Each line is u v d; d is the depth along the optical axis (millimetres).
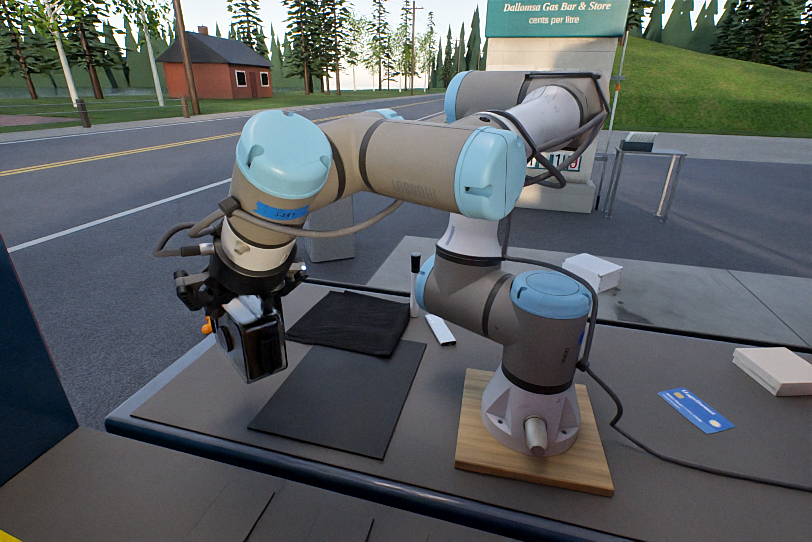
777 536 433
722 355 725
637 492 477
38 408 503
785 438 555
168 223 3963
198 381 638
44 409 510
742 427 571
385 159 305
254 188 278
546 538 440
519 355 483
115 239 3547
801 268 3240
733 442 547
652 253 3476
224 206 289
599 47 3993
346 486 491
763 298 2762
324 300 876
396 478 488
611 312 2553
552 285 472
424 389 630
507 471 485
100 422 1666
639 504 463
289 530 432
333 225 3079
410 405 598
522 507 457
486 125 296
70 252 3267
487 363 692
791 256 3471
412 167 290
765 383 646
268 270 376
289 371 663
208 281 406
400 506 479
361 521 439
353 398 604
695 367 692
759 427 572
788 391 628
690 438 552
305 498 466
